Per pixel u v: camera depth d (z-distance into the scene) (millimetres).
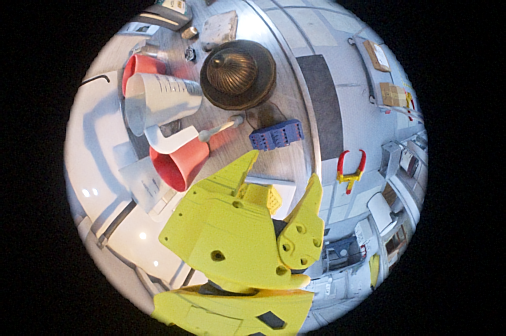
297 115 160
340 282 851
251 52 85
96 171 101
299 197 237
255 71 94
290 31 461
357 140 763
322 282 1216
